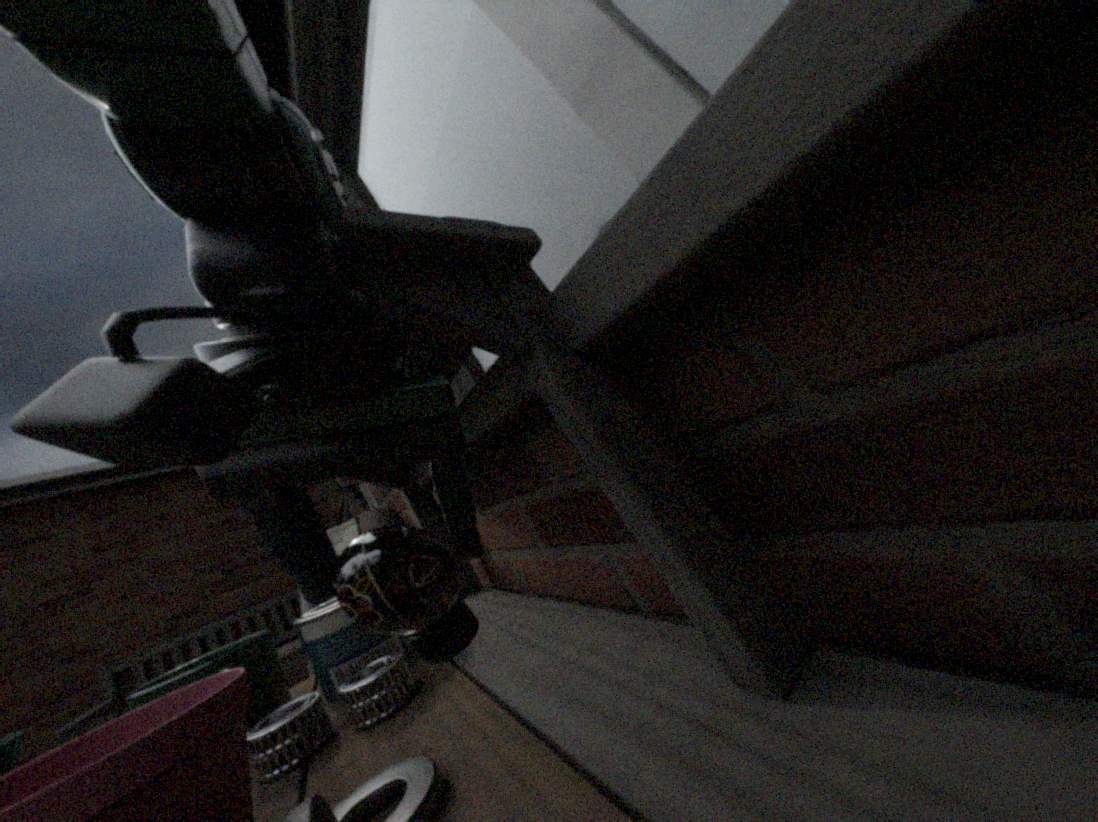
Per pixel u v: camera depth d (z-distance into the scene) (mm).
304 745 256
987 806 97
